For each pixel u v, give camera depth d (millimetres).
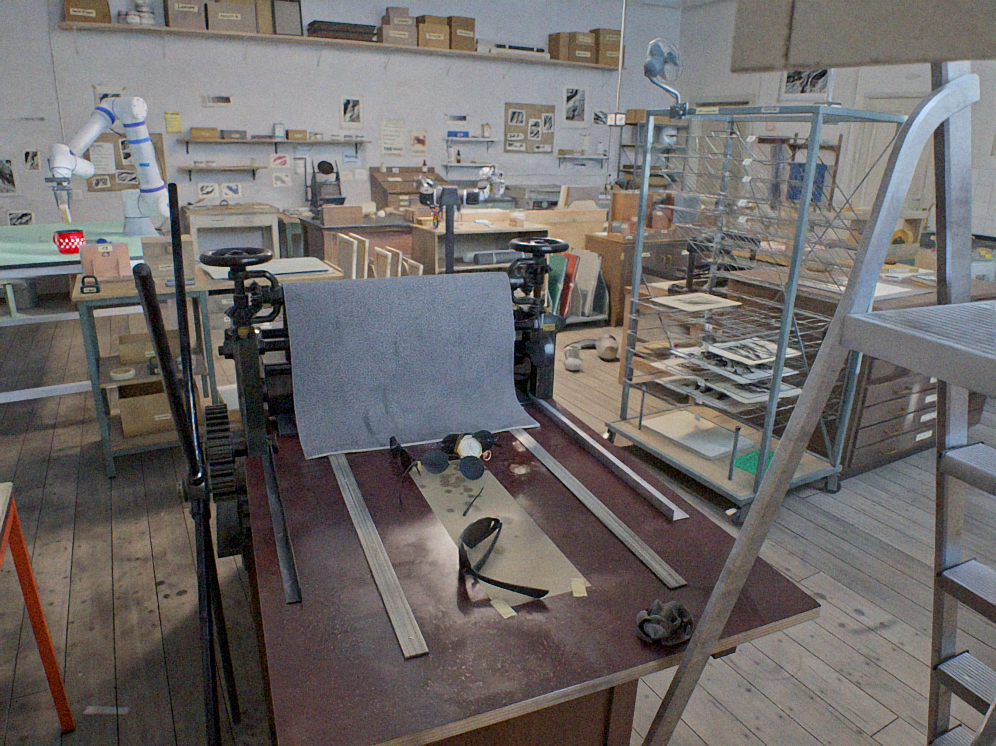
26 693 1857
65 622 2152
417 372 1552
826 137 7458
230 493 1378
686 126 9193
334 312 1458
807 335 3267
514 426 1513
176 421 1122
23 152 5988
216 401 3220
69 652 2023
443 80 7748
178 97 6488
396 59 7414
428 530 1115
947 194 745
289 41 6741
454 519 1150
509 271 1633
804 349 3139
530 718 1300
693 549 1081
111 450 3047
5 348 4924
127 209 4303
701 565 1039
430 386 1572
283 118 7029
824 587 2457
